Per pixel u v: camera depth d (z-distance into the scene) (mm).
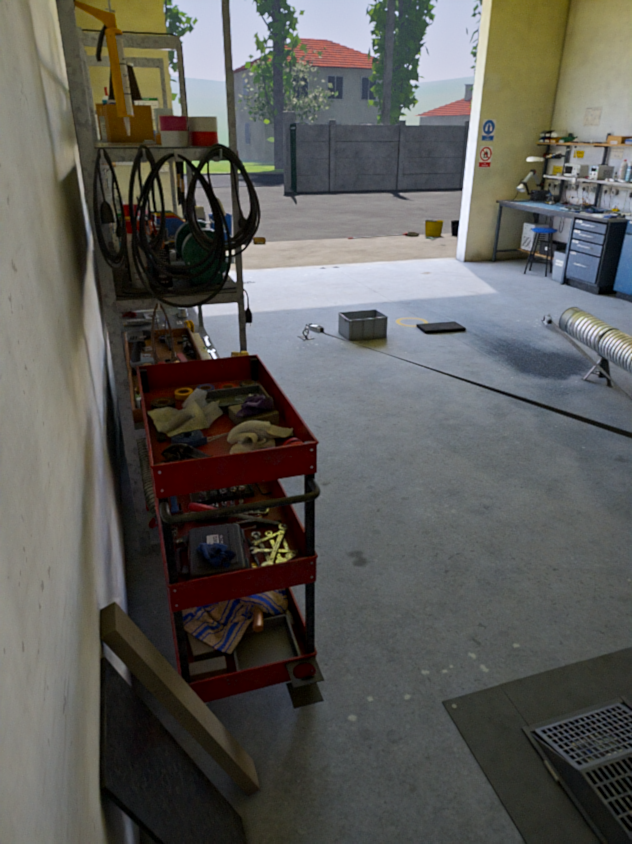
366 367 4855
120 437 3725
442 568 2613
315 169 19123
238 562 1752
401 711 1966
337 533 2839
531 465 3428
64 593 946
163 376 2106
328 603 2416
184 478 1491
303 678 1925
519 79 7960
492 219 8690
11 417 736
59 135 2180
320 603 2416
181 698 1491
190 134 2126
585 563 2647
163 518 1454
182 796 1326
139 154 1978
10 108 1075
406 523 2914
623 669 2118
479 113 7987
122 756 1139
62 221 1820
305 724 1921
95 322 2861
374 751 1838
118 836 1191
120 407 2378
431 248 9901
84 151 1978
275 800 1702
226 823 1516
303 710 1968
